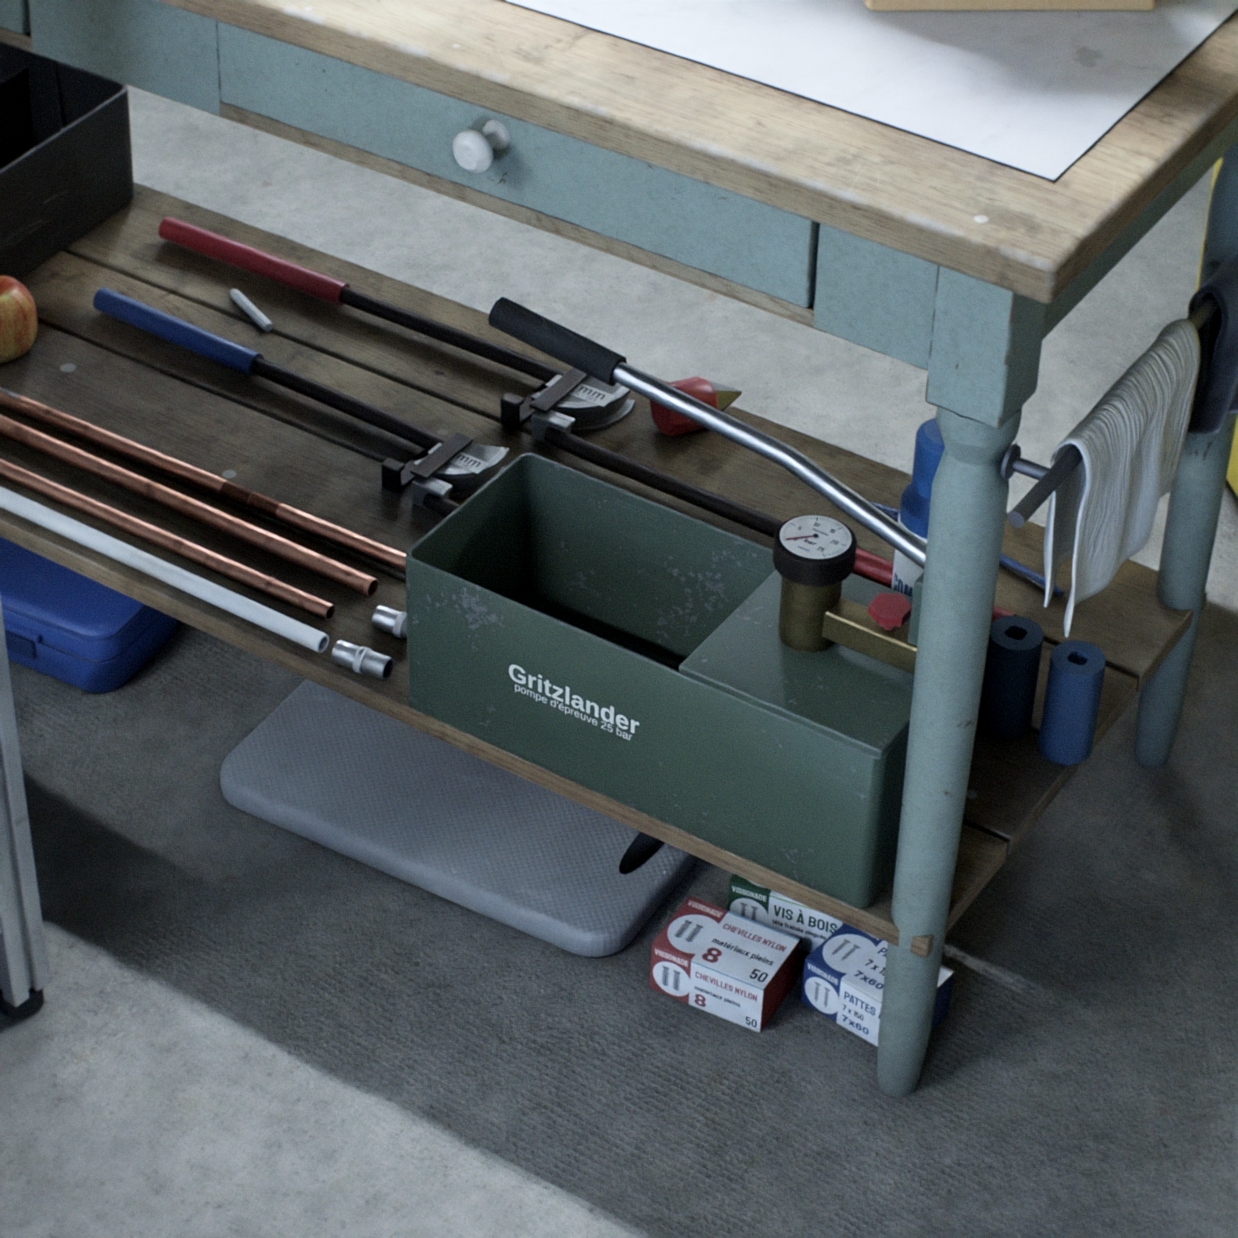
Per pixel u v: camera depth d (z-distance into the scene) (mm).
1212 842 2612
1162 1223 2272
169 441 2729
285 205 3403
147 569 2567
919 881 2226
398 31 2032
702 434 2755
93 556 2595
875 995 2391
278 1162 2305
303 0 2067
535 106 1980
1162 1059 2408
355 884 2550
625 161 2040
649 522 2429
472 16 2051
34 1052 2386
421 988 2457
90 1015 2421
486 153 2061
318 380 2809
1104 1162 2321
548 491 2475
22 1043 2393
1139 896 2557
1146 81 2002
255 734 2653
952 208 1866
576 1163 2314
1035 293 1835
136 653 2739
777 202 1910
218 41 2195
